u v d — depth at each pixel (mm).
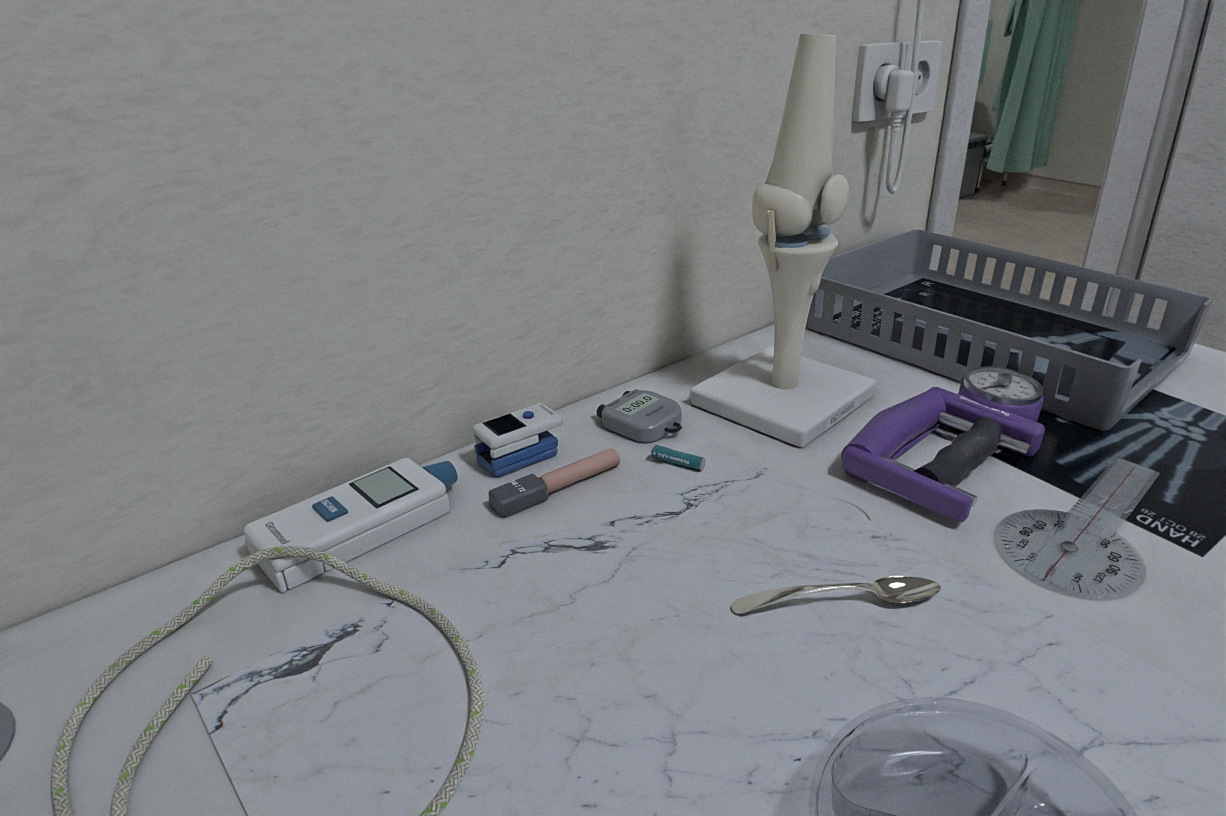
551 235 639
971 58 951
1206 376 747
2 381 420
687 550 523
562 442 655
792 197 602
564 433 668
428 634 456
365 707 408
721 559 514
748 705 407
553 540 535
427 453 634
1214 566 495
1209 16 1502
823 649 441
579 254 665
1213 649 431
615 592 487
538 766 375
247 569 512
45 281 418
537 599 482
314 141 489
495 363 647
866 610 468
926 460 620
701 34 668
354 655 442
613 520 554
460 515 565
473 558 518
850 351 811
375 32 489
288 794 361
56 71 388
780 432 646
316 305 528
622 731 393
